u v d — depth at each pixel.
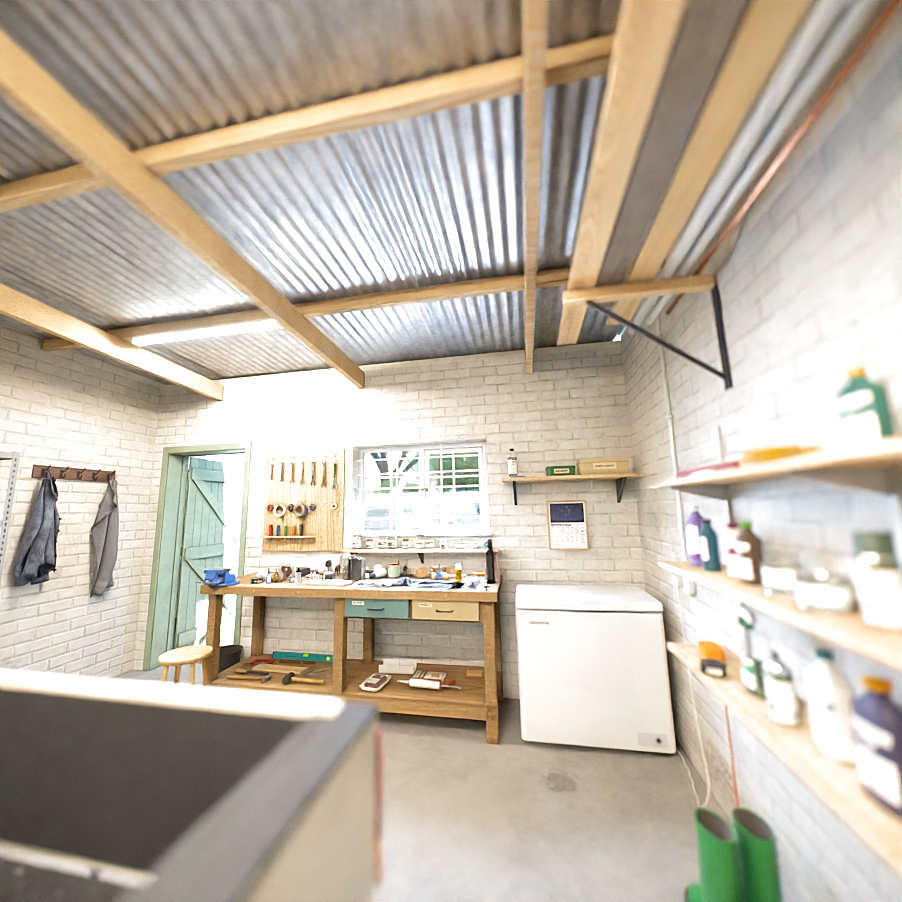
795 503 1.197
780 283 1.211
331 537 3.308
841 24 0.771
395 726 2.519
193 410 3.823
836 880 1.093
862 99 0.893
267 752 0.830
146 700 0.912
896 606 0.756
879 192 0.867
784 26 0.764
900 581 0.762
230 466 4.535
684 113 0.936
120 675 3.393
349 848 0.670
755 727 1.055
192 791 0.850
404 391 3.406
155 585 3.590
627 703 2.193
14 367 2.795
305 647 3.227
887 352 0.871
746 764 1.547
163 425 3.868
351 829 0.681
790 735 1.011
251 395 3.715
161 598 3.634
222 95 1.309
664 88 0.878
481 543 3.074
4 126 1.405
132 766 0.887
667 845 1.586
